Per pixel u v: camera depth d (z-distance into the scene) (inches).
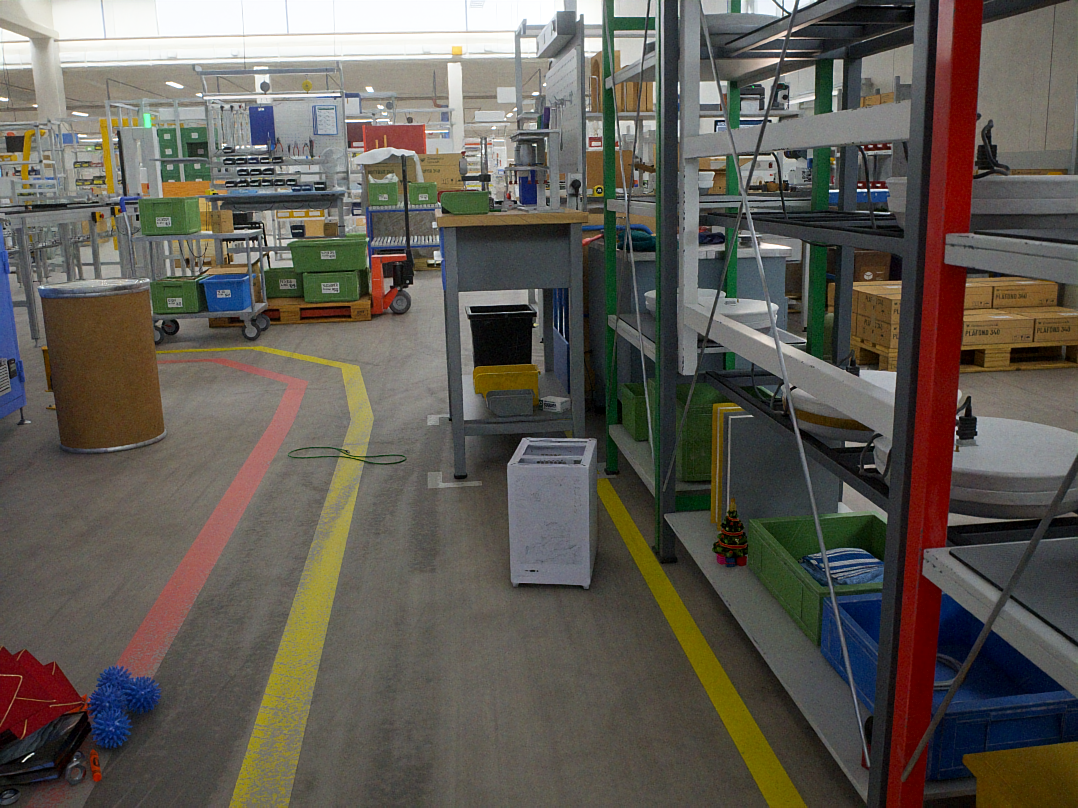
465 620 88.85
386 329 267.16
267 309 291.06
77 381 145.94
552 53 143.01
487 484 128.62
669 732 69.95
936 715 44.76
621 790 63.37
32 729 66.50
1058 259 34.61
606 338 127.44
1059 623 37.31
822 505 91.10
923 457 44.99
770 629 73.60
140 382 150.46
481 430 130.46
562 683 77.25
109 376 146.75
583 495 92.50
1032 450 55.47
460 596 94.05
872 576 75.34
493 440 150.31
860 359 201.65
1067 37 251.37
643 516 115.00
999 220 49.48
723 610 89.51
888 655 49.52
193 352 238.11
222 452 147.21
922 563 45.92
